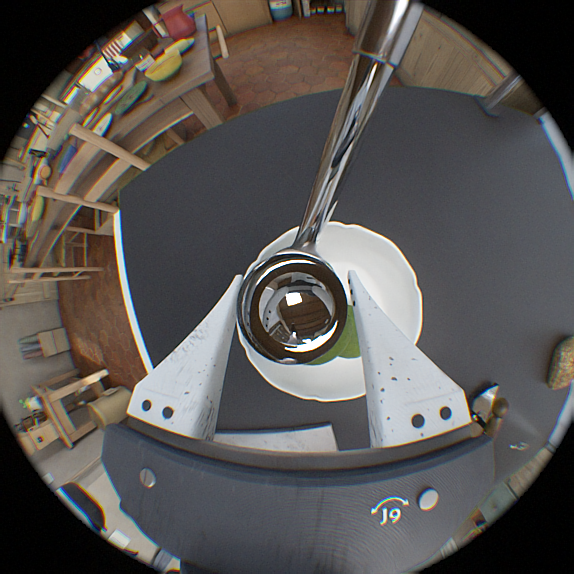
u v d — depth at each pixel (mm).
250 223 271
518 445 192
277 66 970
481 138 194
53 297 1453
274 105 251
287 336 110
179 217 288
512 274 209
